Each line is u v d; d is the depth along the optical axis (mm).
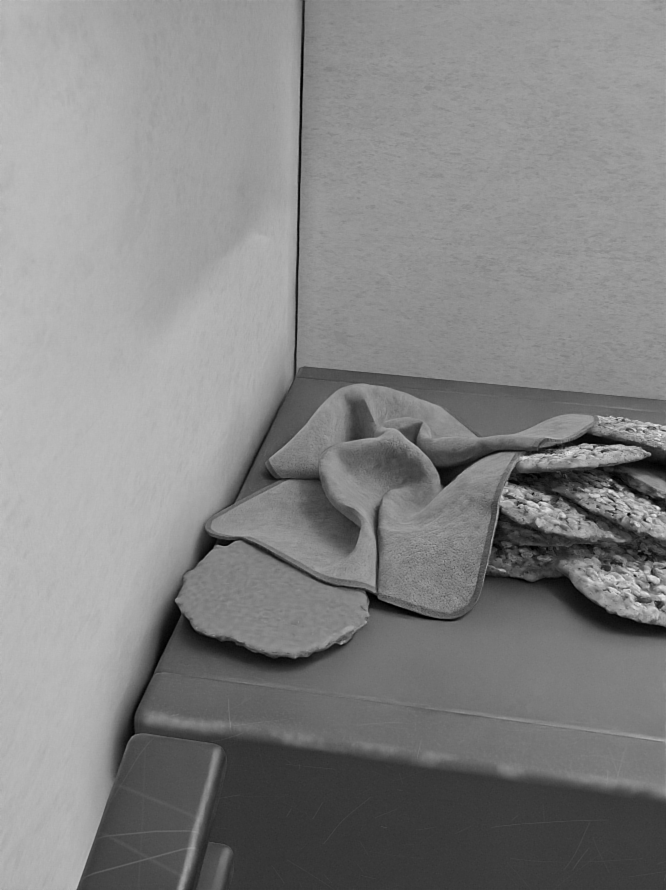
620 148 695
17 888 319
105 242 338
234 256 547
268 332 683
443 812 389
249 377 630
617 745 388
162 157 394
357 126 717
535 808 379
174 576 486
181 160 422
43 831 338
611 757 381
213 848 203
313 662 428
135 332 382
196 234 460
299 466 579
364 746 382
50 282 294
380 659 432
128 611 412
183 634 443
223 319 536
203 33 436
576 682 423
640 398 739
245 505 553
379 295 780
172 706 398
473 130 705
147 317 396
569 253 738
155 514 439
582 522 476
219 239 507
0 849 302
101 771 398
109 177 336
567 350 778
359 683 416
